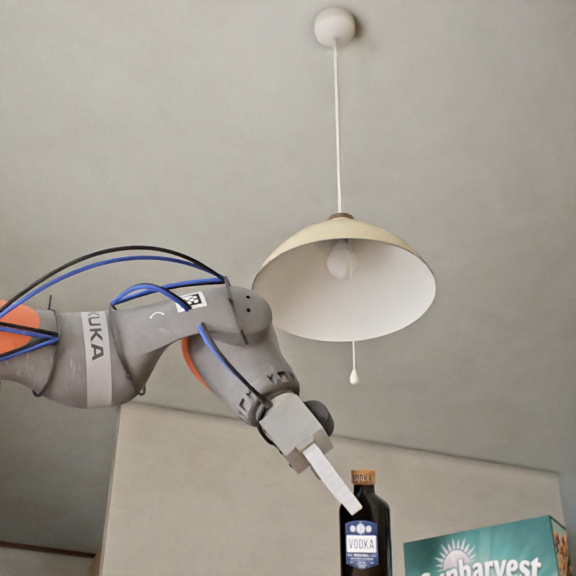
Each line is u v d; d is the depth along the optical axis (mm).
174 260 1240
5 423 4483
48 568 6005
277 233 3132
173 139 2765
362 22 2373
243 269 3317
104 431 4516
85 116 2698
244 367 1263
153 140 2772
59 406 4304
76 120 2713
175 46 2464
